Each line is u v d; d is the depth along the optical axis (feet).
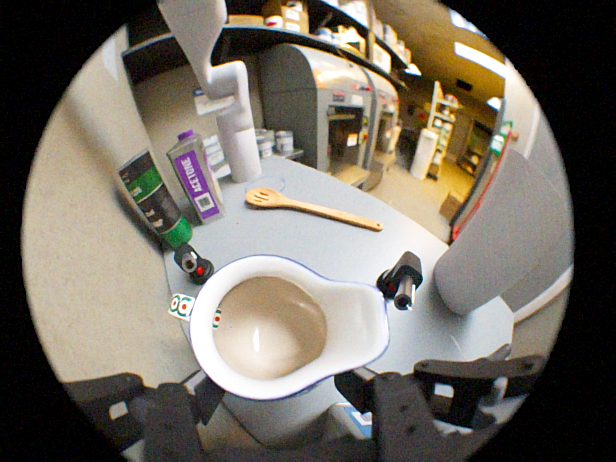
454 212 4.610
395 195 6.128
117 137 0.476
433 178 7.312
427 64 3.980
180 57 0.968
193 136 0.747
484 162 2.282
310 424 0.303
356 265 0.738
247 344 0.486
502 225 0.220
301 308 0.580
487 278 0.299
